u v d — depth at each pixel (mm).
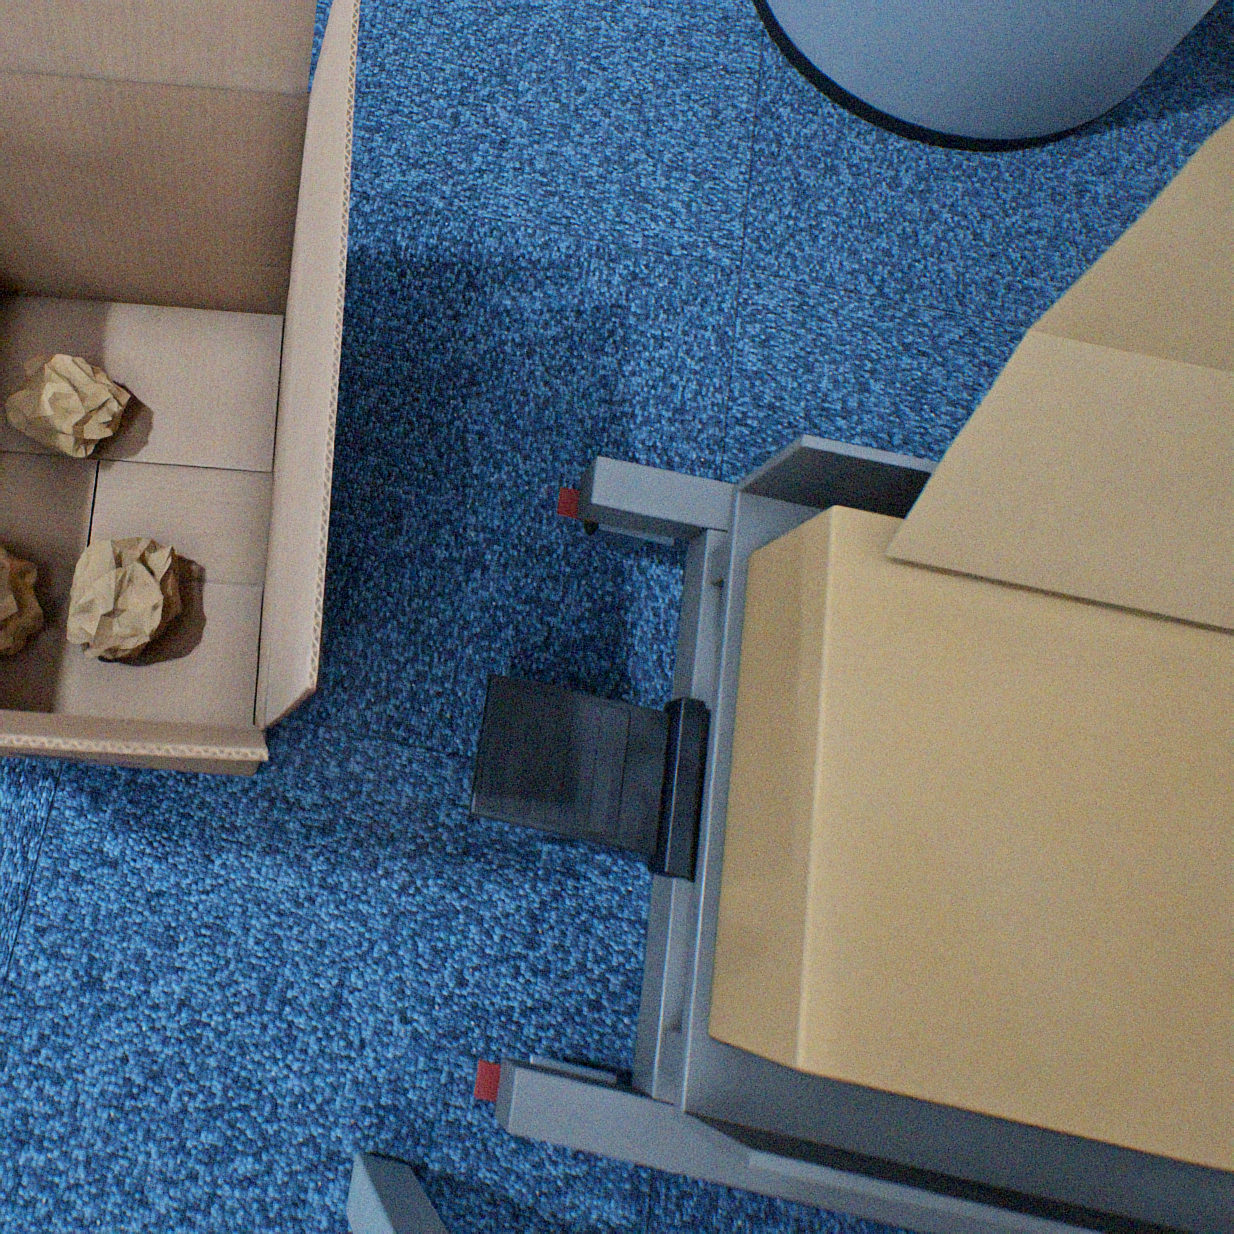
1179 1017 556
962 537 598
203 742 471
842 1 1034
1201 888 575
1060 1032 553
